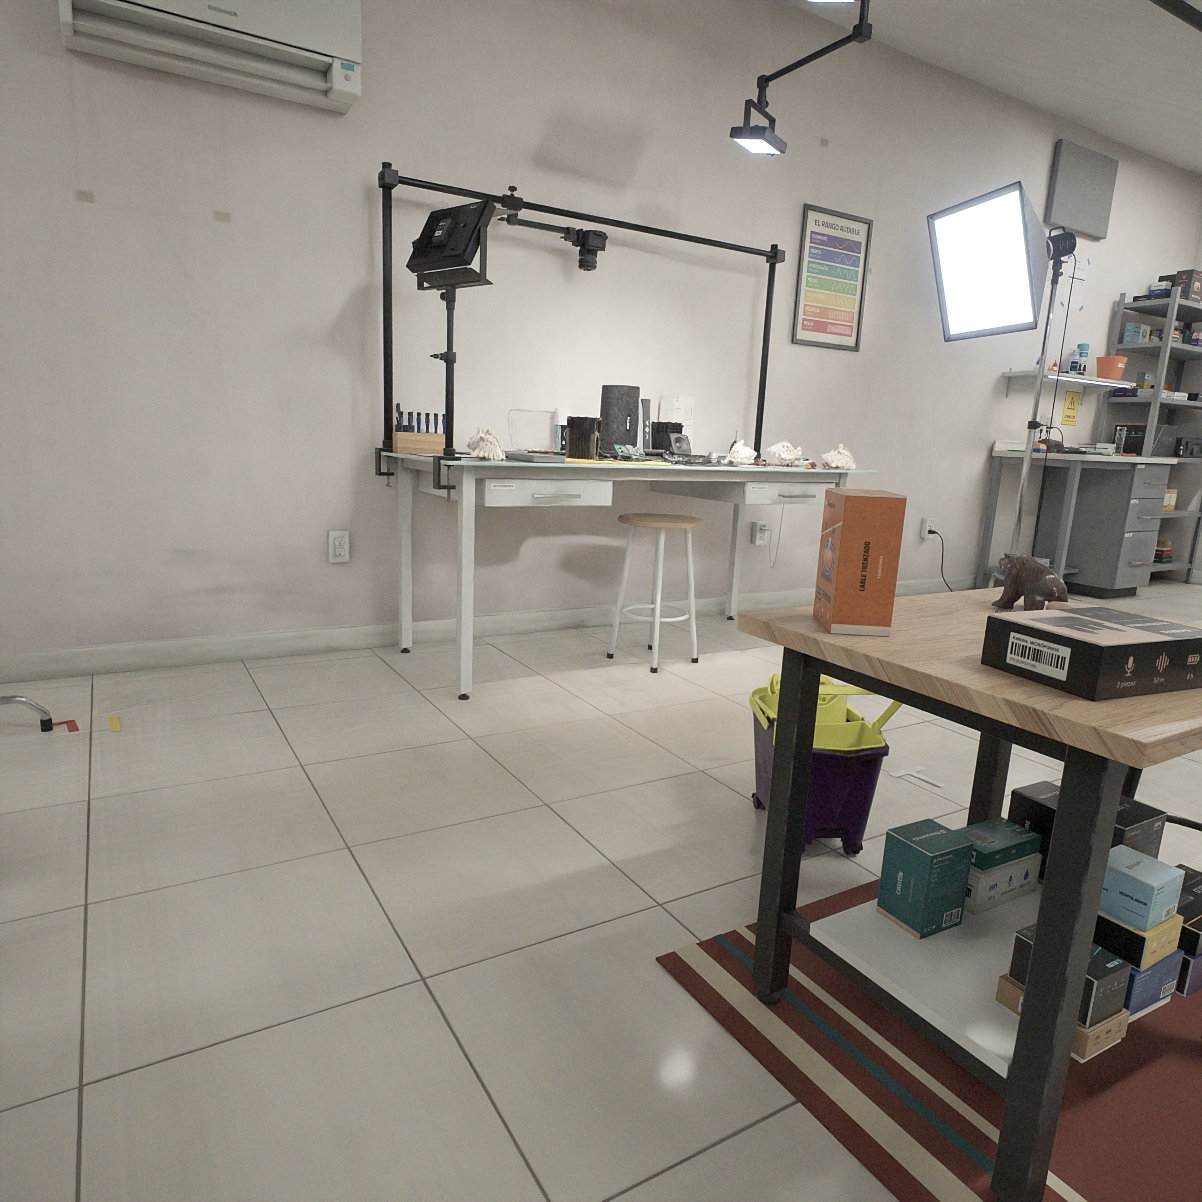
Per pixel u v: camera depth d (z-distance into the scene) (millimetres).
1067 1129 1029
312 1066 1083
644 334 3457
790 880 1190
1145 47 3730
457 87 2869
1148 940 939
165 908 1414
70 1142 954
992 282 3787
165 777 1922
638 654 3189
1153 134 4727
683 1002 1238
